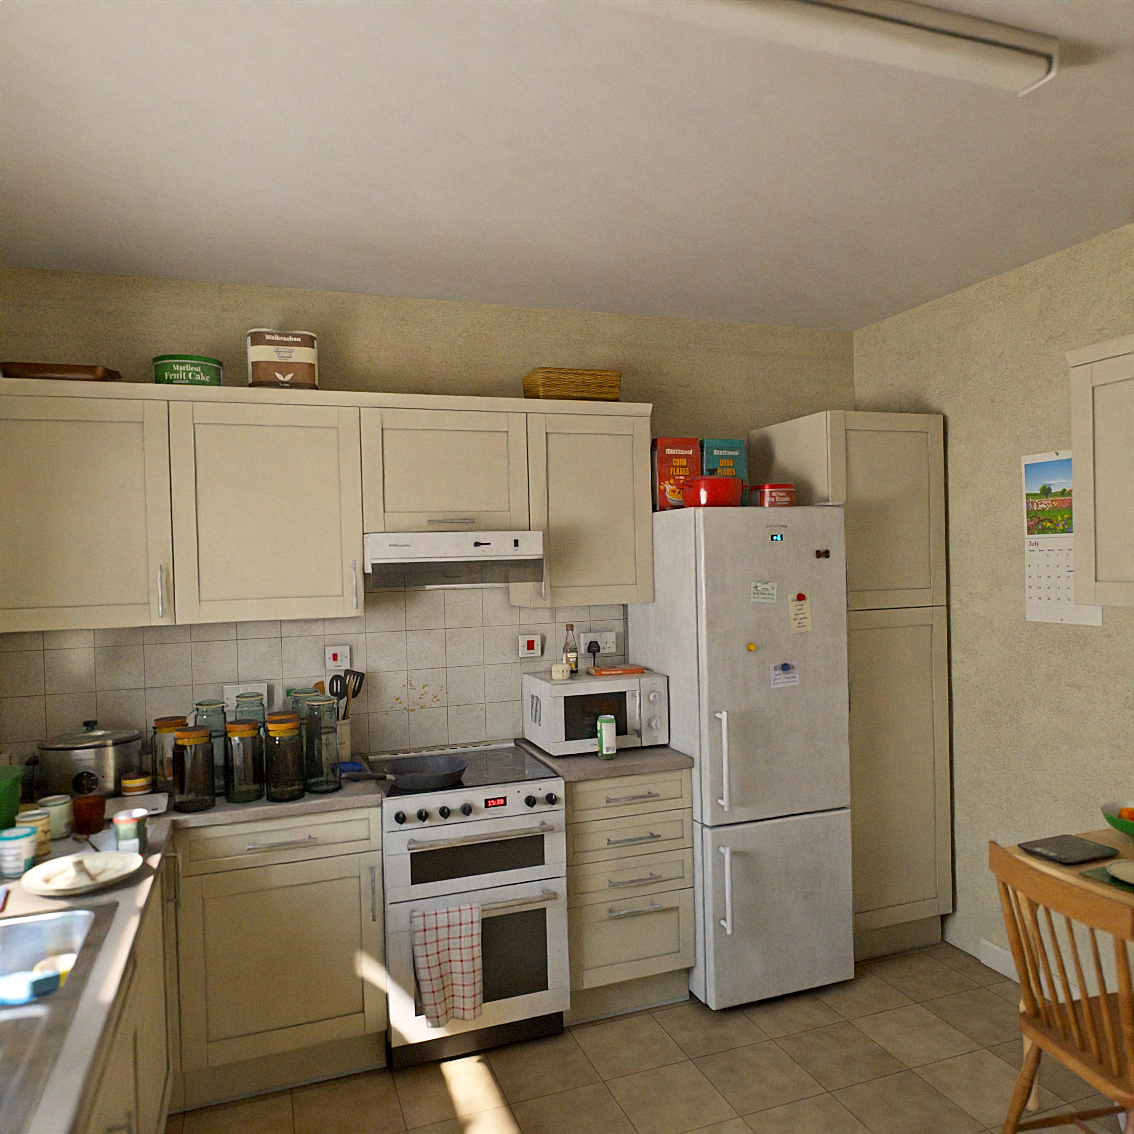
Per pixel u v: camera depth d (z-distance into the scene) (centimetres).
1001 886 215.6
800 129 206.4
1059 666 301.6
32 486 262.2
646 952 302.8
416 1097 261.3
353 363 323.0
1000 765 327.1
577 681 313.4
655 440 335.7
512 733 344.0
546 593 317.5
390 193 236.4
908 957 342.5
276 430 286.0
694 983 310.7
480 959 270.1
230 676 308.3
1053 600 302.7
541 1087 264.6
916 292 340.6
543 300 338.4
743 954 302.1
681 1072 270.4
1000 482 323.2
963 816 345.2
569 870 292.0
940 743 345.5
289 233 263.1
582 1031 295.3
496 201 243.5
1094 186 243.8
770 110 197.2
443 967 265.8
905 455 339.7
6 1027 137.1
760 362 382.7
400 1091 264.5
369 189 233.5
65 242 265.7
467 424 307.1
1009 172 233.2
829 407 395.2
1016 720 319.5
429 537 287.2
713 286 326.2
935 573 344.1
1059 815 303.4
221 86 181.5
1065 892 190.6
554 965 285.5
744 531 301.2
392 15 159.4
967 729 341.9
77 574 266.5
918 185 240.1
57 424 264.4
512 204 245.8
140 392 270.6
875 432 334.7
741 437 379.6
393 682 327.9
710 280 319.0
